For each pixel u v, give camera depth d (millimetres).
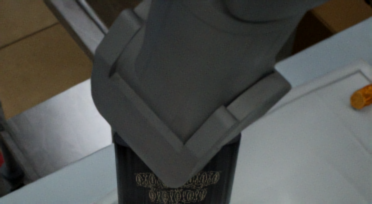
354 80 745
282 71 754
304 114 728
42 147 1449
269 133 720
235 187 694
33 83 1852
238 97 422
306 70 754
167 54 386
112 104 475
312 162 703
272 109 733
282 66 757
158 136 452
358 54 760
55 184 704
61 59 1883
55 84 1848
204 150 425
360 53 761
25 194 701
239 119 422
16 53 1898
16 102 1827
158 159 475
